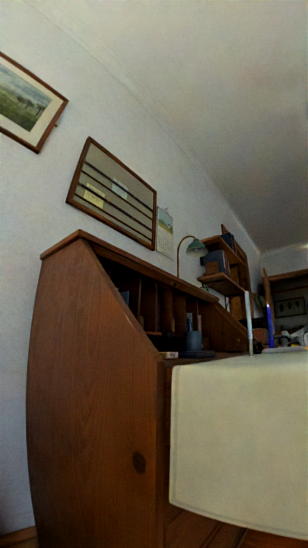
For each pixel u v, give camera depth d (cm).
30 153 61.4
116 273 68.9
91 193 81.3
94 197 82.4
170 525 19.1
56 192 69.3
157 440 21.9
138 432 23.4
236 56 101.8
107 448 25.4
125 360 28.1
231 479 16.6
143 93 134.3
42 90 65.4
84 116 86.0
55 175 69.7
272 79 113.6
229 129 164.9
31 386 44.3
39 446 36.5
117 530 19.2
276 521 11.9
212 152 192.5
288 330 440.6
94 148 87.0
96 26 82.0
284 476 13.8
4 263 51.1
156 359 25.7
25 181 59.3
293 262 367.4
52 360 40.3
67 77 78.5
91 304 36.5
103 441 26.2
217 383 21.6
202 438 20.3
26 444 40.6
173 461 21.1
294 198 246.9
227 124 160.1
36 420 39.5
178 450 21.3
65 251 49.5
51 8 63.4
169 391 25.1
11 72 52.5
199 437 20.5
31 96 61.0
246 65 107.1
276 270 384.6
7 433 39.7
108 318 32.7
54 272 50.4
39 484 33.4
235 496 15.5
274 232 332.8
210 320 104.2
